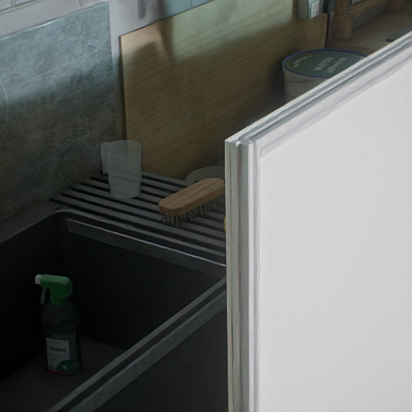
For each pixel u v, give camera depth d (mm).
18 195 2450
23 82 2378
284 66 3267
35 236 2408
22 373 2421
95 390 1832
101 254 2439
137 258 2379
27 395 2342
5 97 2341
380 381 1415
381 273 1329
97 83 2601
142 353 1934
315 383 1227
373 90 1181
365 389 1373
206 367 2169
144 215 2443
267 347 1098
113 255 2419
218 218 2422
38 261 2431
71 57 2497
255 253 987
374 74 1124
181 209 2370
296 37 3420
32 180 2479
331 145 1120
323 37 3579
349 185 1183
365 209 1238
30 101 2412
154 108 2842
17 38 2331
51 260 2468
